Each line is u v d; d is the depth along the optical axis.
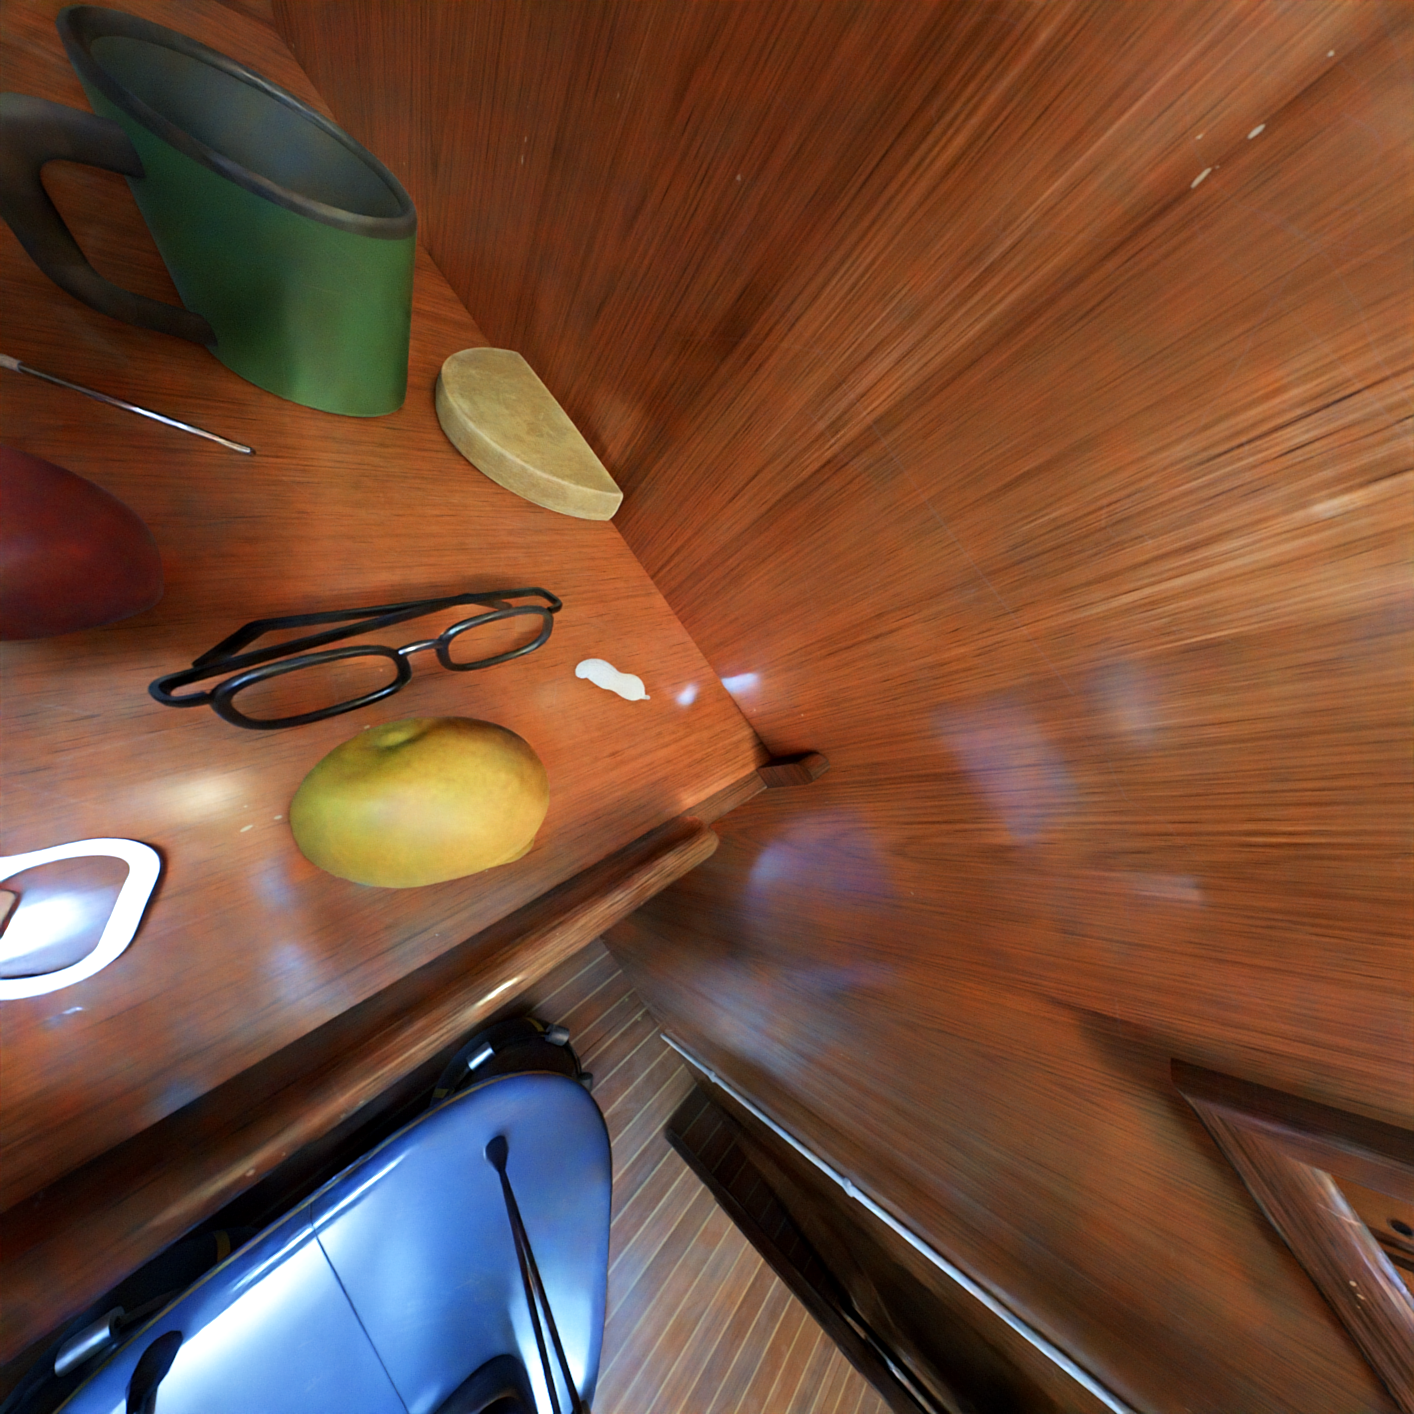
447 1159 0.515
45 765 0.120
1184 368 0.107
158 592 0.130
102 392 0.156
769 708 0.261
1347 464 0.098
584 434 0.263
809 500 0.186
